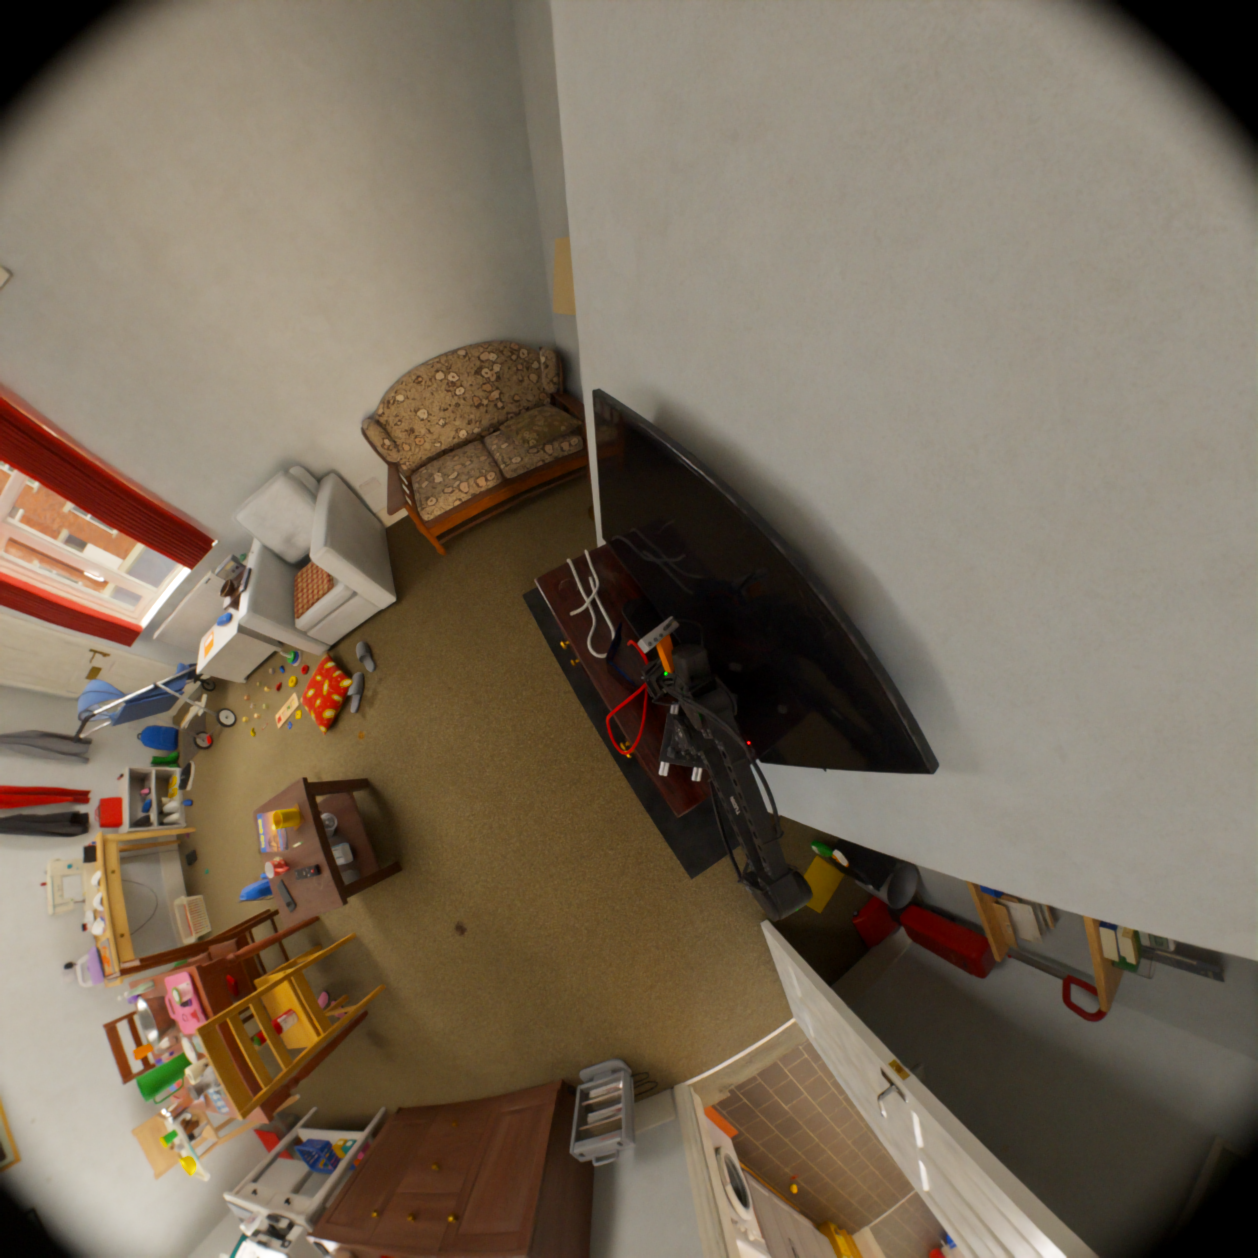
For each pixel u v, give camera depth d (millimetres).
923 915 709
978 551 181
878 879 828
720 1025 814
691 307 292
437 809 1238
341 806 1086
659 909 1085
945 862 321
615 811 1258
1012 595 161
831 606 306
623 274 322
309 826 784
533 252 834
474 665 1502
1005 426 105
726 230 166
